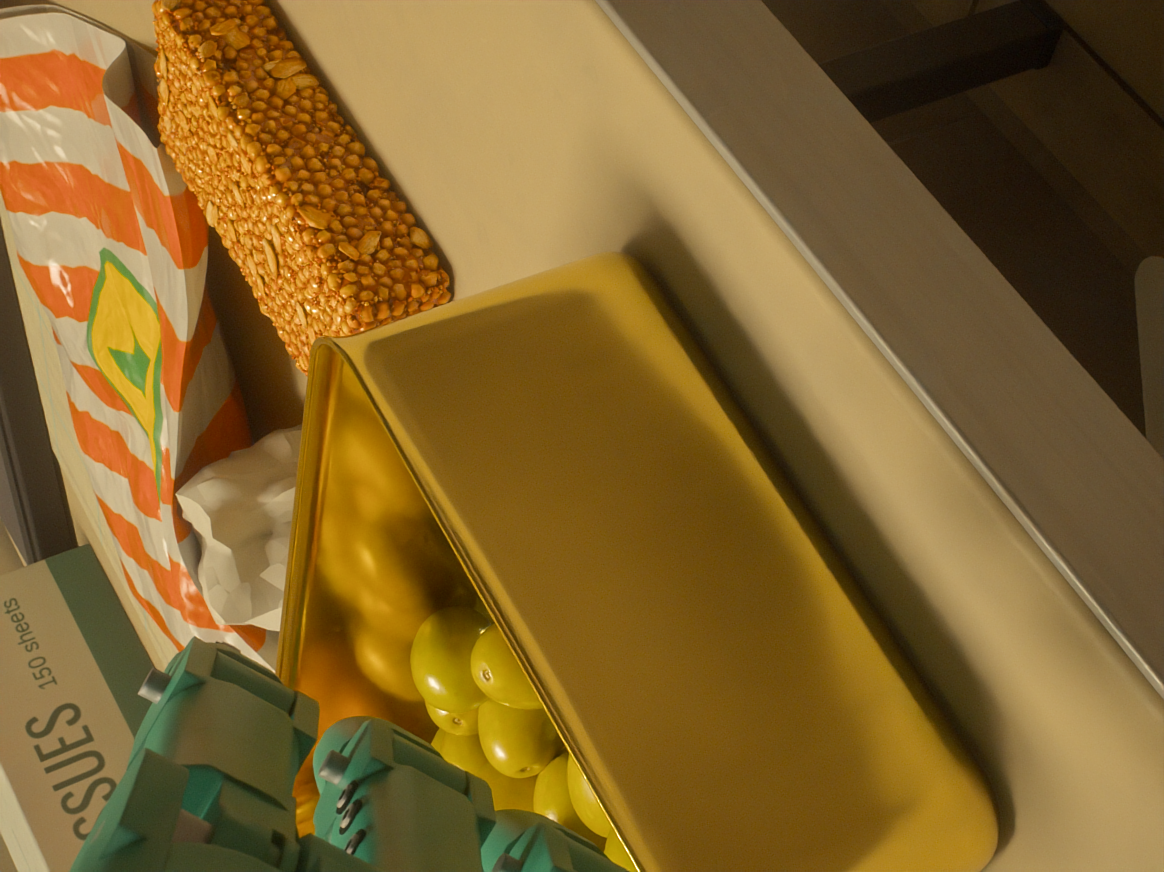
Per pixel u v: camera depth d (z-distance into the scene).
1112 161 1.320
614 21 0.291
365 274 0.374
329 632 0.379
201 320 0.500
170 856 0.133
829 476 0.279
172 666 0.201
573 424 0.284
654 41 0.287
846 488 0.276
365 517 0.346
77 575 0.834
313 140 0.392
